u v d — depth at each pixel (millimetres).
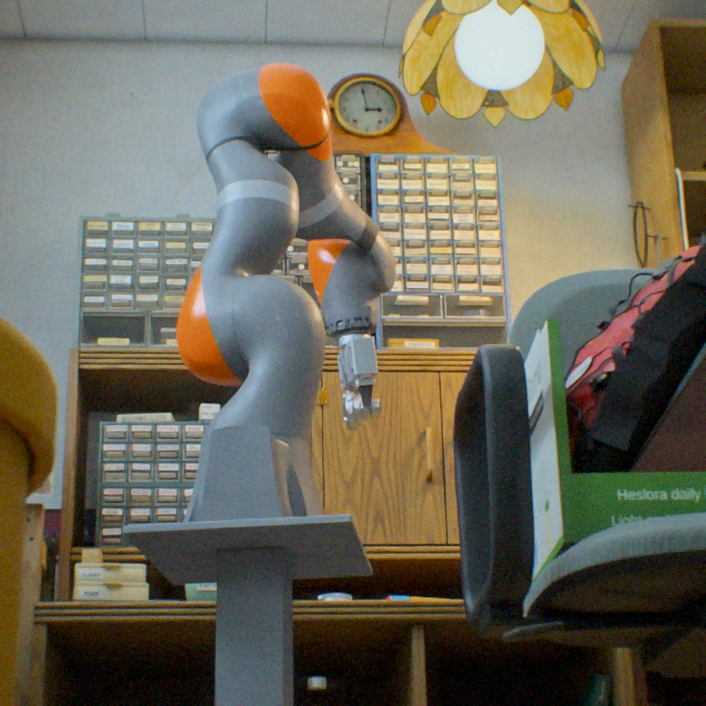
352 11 3703
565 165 3768
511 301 3621
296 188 2482
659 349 1654
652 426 1709
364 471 3125
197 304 2368
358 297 2763
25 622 2812
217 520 2149
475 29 3198
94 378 3210
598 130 3813
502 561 1516
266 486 2160
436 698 3237
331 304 2772
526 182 3742
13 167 3648
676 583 1461
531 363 1769
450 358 3231
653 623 1534
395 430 3163
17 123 3692
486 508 1791
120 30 3756
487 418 1545
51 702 2703
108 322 3294
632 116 3704
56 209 3616
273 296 2323
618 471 1662
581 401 1750
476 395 1732
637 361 1647
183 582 2419
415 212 3406
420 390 3199
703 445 1665
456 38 3264
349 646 2903
